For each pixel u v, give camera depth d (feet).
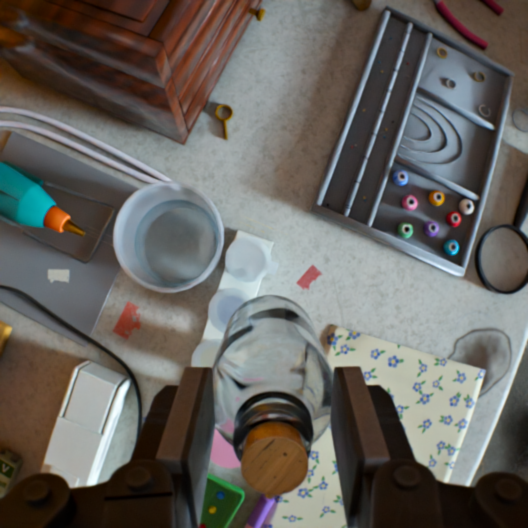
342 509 1.163
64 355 1.124
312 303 1.189
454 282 1.229
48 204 0.805
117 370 1.136
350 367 0.363
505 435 3.739
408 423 1.191
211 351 1.108
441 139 1.231
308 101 1.218
